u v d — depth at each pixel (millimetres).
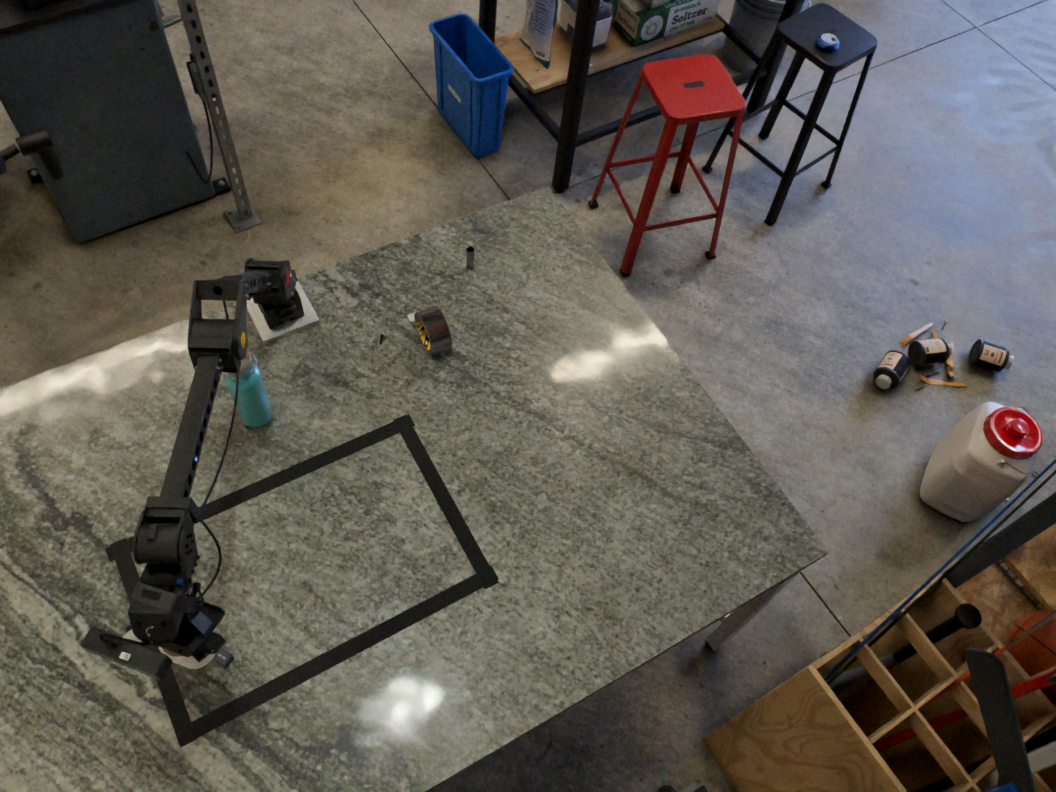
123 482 1732
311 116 3376
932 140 3584
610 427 1884
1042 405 2921
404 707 1550
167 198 2990
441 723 1541
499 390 1912
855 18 3989
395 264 2073
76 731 1486
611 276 2104
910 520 2656
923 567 2577
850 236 3260
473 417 1871
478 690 1575
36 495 1703
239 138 3286
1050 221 3390
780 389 2873
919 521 2656
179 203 3035
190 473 1282
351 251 3039
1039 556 1574
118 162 2773
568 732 2259
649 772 2222
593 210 3228
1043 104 3771
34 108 2480
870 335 3020
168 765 1470
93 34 2406
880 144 3545
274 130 3321
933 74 3817
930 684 1896
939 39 3958
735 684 2356
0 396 1811
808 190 3371
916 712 1578
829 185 3376
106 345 2764
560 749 2235
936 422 2852
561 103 3523
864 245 3242
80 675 1534
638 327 2030
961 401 2903
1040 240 3330
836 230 3271
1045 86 3840
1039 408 2913
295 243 3039
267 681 1555
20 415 1791
